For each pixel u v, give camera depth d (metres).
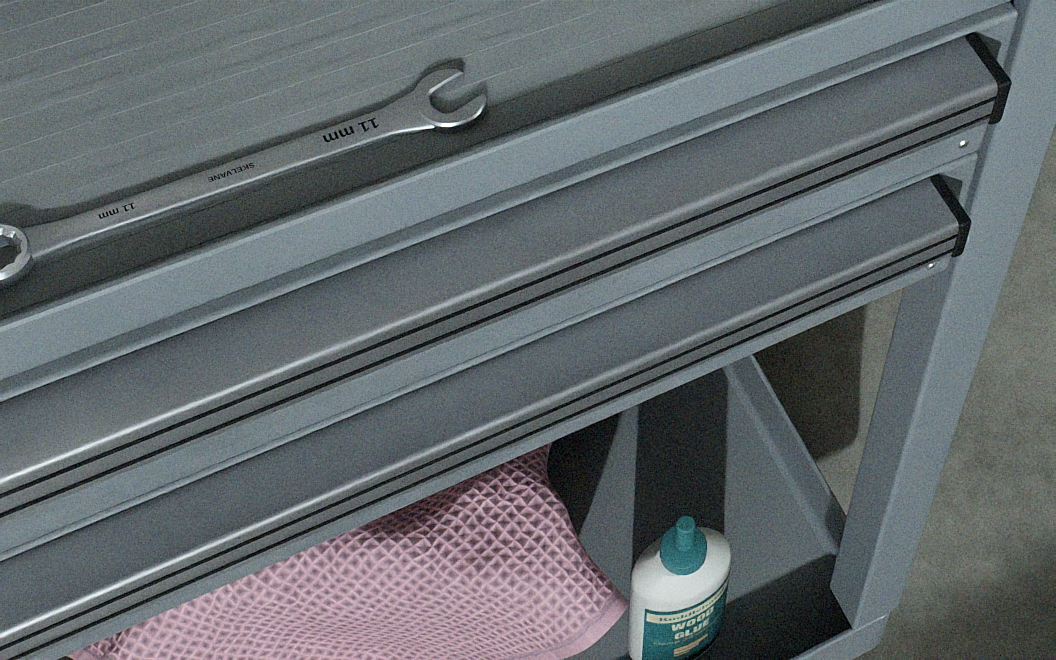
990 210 0.835
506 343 0.698
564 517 1.068
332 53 0.635
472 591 1.042
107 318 0.562
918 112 0.681
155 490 0.650
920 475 1.046
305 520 0.661
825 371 1.551
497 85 0.636
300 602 1.051
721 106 0.654
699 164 0.654
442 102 0.628
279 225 0.574
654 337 0.714
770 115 0.671
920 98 0.685
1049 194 1.696
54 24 0.628
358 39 0.641
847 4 0.679
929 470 1.047
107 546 0.636
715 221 0.657
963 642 1.417
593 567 1.066
